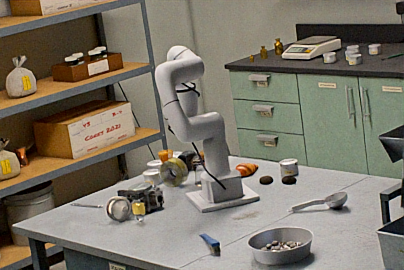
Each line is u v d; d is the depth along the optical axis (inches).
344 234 116.59
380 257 108.47
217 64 261.34
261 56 221.91
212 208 131.45
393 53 206.93
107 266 125.29
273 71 212.40
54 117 229.14
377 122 196.69
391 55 205.23
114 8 223.58
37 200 217.21
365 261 108.01
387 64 197.23
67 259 131.60
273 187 137.49
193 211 132.53
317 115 207.49
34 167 220.40
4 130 228.36
